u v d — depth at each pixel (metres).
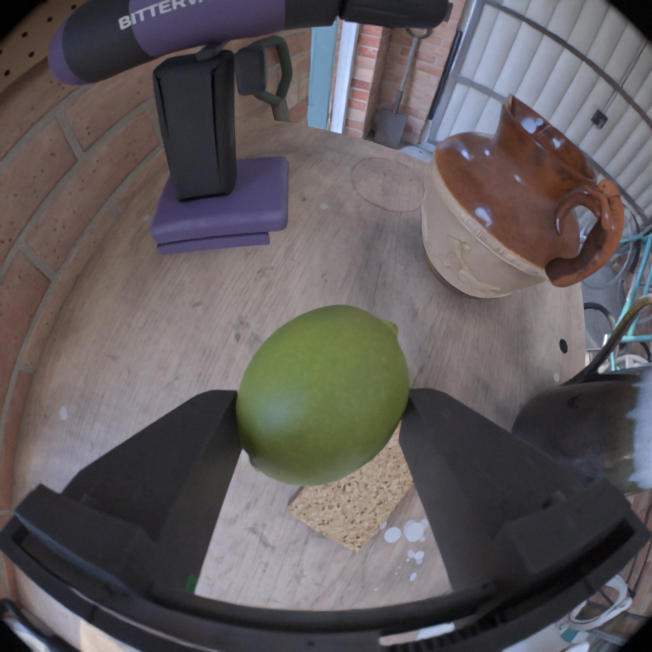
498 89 1.054
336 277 0.257
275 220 0.191
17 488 0.141
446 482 0.061
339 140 0.333
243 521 0.181
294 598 0.158
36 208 0.148
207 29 0.063
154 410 0.205
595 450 0.109
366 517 0.165
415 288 0.259
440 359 0.237
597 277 1.486
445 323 0.249
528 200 0.138
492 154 0.147
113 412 0.199
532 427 0.182
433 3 0.055
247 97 0.391
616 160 0.885
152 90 0.206
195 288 0.244
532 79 0.846
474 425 0.077
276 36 0.305
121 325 0.226
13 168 0.096
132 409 0.202
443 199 0.173
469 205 0.155
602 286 1.094
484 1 0.503
